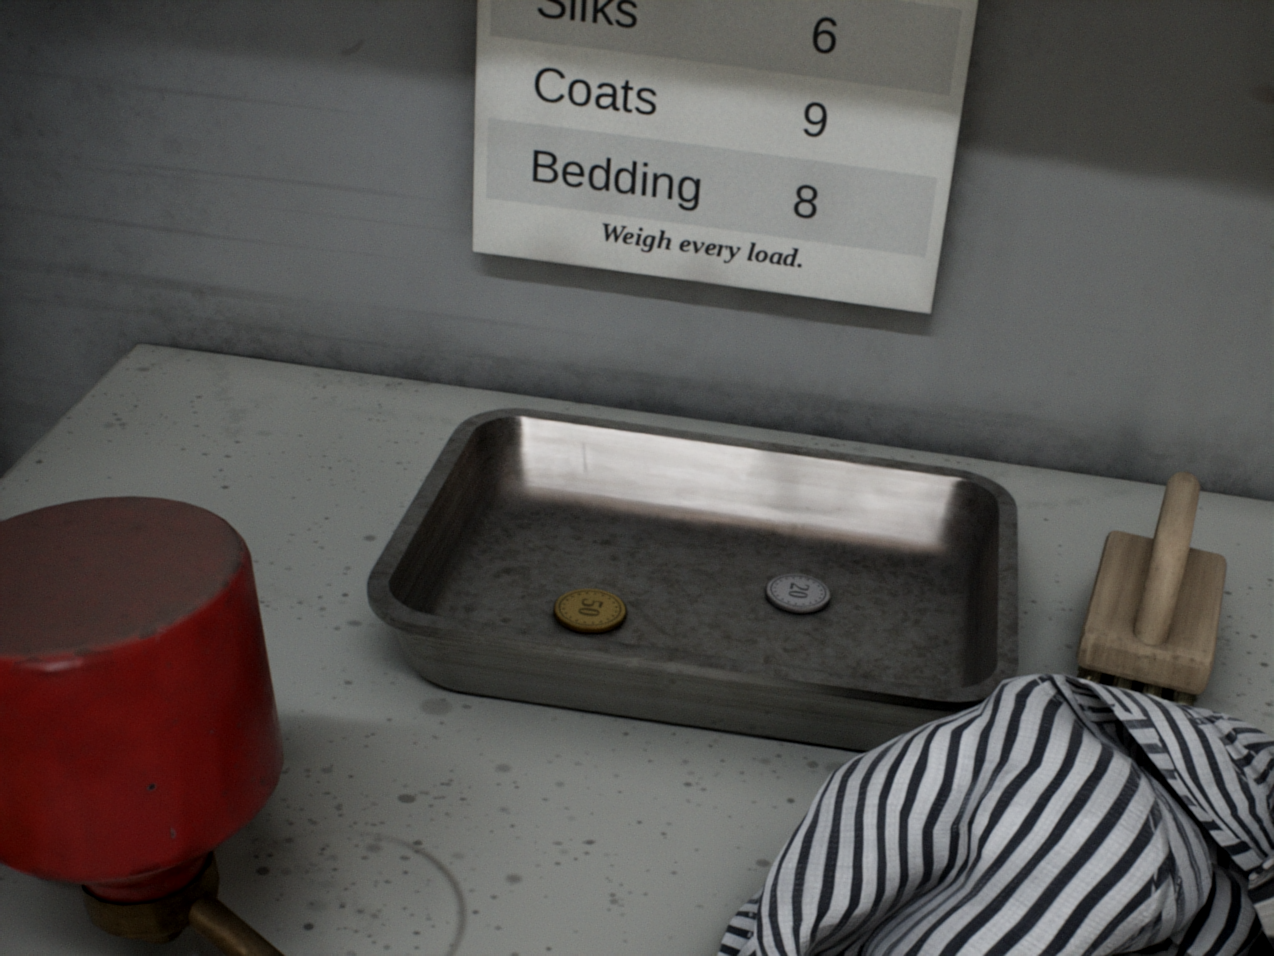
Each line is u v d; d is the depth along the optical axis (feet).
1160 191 2.261
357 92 2.282
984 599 2.018
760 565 2.136
